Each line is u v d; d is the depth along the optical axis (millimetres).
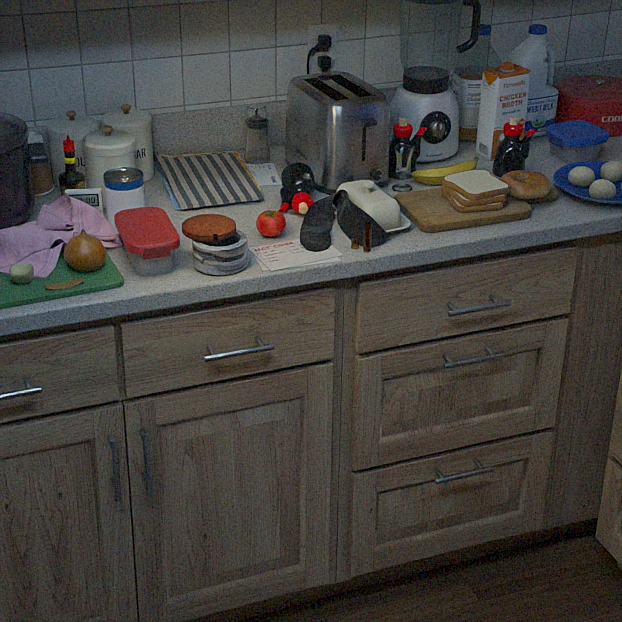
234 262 2105
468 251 2268
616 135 2762
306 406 2314
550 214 2370
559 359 2507
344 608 2676
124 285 2076
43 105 2484
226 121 2628
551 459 2666
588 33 2903
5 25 2385
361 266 2191
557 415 2610
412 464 2489
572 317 2493
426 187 2489
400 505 2532
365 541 2540
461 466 2545
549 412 2568
